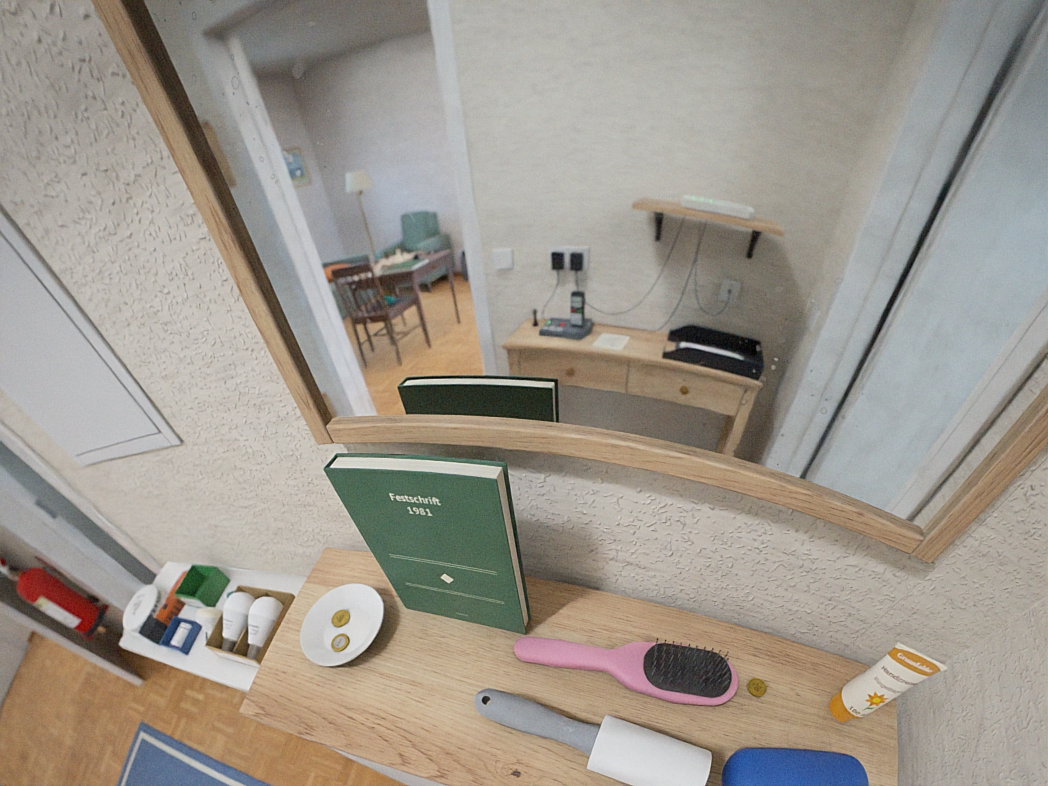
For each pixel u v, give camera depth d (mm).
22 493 594
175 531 528
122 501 450
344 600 437
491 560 323
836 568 330
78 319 151
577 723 366
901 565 294
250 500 428
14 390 201
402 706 408
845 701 371
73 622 996
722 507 314
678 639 432
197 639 571
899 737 454
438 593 396
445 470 249
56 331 154
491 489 248
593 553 418
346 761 1468
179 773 1434
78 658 1676
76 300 138
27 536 655
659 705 407
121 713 1541
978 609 294
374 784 1440
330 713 406
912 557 281
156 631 550
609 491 333
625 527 370
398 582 393
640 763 338
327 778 1445
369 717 404
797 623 424
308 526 470
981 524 219
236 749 1481
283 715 405
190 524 501
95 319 160
